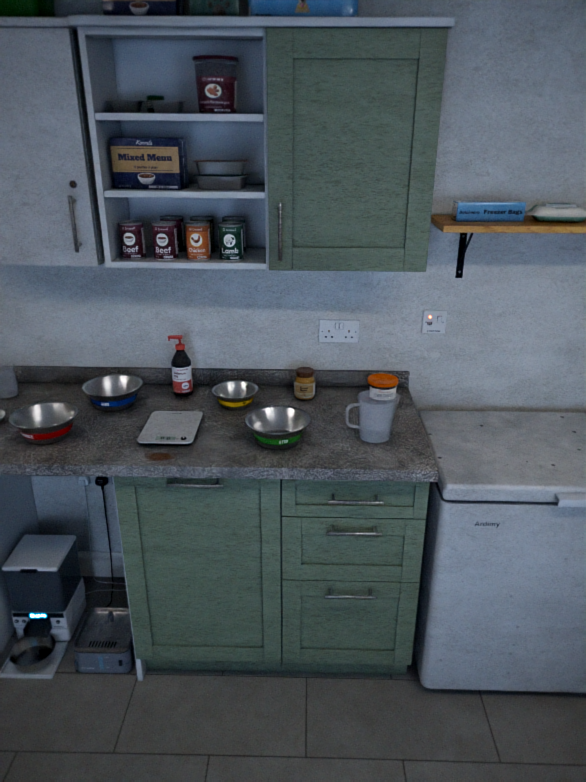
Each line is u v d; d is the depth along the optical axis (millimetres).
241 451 1851
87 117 1814
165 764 1911
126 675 2214
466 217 1931
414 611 2018
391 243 1843
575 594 1946
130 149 1819
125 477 1842
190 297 2211
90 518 2594
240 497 1870
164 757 1931
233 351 2288
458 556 1899
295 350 2281
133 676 2210
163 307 2228
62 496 2554
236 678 2204
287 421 1975
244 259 1941
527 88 1926
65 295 2218
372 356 2284
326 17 1602
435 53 1639
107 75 1844
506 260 2135
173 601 2034
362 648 2096
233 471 1770
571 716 2074
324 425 2013
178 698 2127
